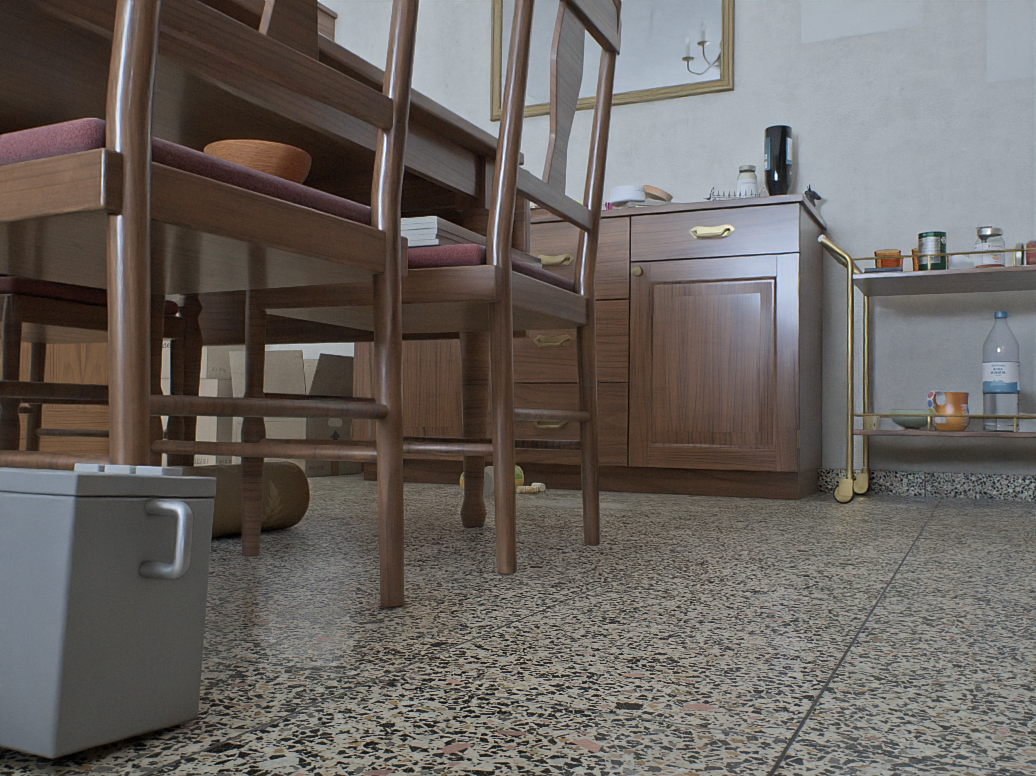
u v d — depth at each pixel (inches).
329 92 40.19
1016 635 39.52
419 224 55.68
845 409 121.78
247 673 32.01
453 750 24.82
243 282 47.41
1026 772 23.81
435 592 47.51
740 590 49.29
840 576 54.32
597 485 66.47
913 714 28.48
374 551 61.92
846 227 122.51
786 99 126.23
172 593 25.81
